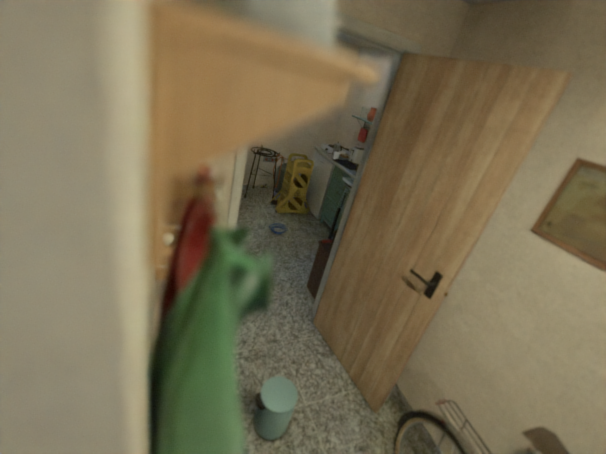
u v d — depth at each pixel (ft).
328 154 12.963
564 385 3.896
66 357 0.499
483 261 4.894
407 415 5.301
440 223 4.681
